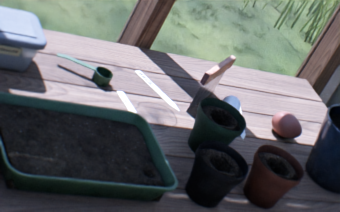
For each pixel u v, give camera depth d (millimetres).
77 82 1937
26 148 1600
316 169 2049
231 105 1966
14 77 1838
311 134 2250
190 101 2101
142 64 2140
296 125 2142
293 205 1936
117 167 1682
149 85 2070
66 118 1731
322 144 2029
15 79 1834
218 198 1766
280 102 2317
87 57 2045
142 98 2010
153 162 1767
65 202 1588
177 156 1886
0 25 1803
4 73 1836
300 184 2023
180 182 1809
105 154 1694
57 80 1906
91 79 1974
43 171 1566
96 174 1633
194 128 1916
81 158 1655
